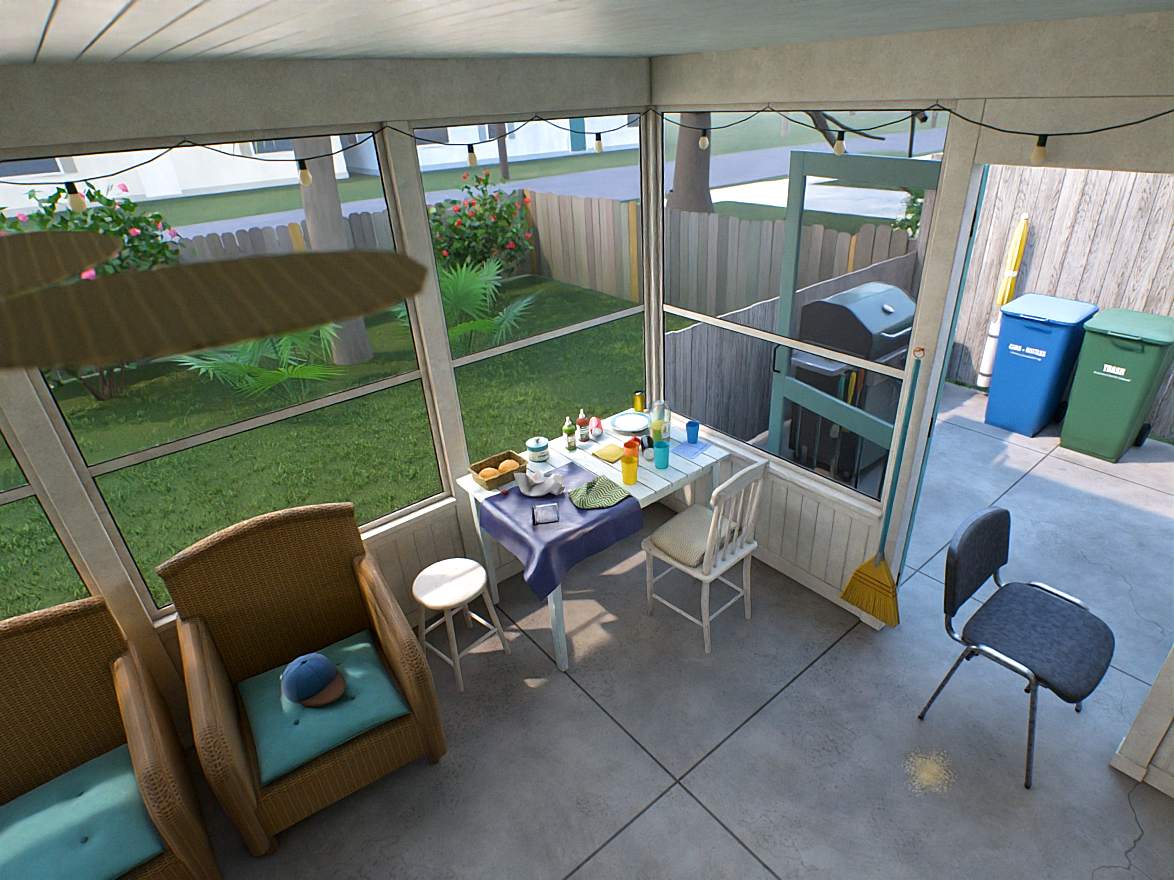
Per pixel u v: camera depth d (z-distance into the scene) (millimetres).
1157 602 3165
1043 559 3487
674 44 2226
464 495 3139
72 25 1072
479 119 2589
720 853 2209
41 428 1992
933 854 2174
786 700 2754
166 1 904
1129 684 2746
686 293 7628
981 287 5097
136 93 1870
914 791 2373
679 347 3883
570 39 1859
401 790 2458
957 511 3908
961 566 2361
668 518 3965
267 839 2160
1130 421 4144
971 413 5045
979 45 1981
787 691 2795
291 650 2635
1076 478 4174
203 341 548
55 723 2167
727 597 3329
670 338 3805
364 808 2399
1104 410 4229
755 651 3002
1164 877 2073
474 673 2951
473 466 3005
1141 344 3936
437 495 3079
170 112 1935
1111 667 2830
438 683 2908
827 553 3189
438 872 2188
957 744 2535
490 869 2191
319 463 4762
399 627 2320
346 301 615
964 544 2367
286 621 2593
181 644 2304
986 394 5337
